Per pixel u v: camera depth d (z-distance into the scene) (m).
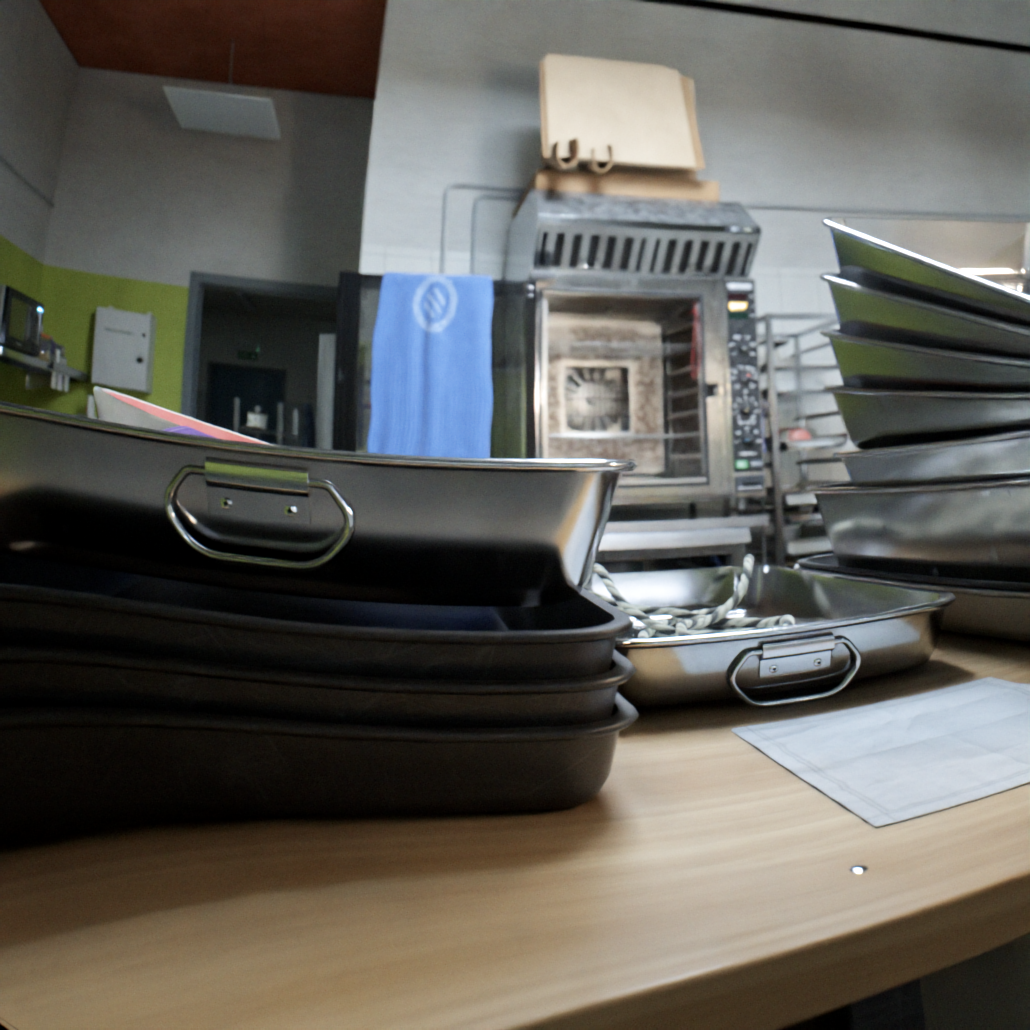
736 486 2.865
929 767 0.323
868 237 0.802
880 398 0.756
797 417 3.754
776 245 4.249
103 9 4.329
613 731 0.307
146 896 0.207
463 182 3.876
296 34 4.723
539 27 4.322
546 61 3.488
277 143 5.261
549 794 0.290
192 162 5.023
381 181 3.774
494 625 0.528
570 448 3.233
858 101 4.738
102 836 0.235
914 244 0.940
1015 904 0.211
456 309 2.864
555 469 0.374
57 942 0.190
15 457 0.301
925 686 0.472
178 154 5.010
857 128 4.666
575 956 0.188
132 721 0.242
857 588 0.652
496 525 0.367
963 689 0.448
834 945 0.193
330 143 5.377
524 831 0.270
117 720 0.240
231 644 0.275
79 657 0.245
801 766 0.345
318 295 4.996
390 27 4.075
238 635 0.278
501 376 3.600
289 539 0.337
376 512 0.352
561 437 3.082
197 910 0.202
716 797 0.312
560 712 0.306
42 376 4.078
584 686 0.308
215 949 0.187
